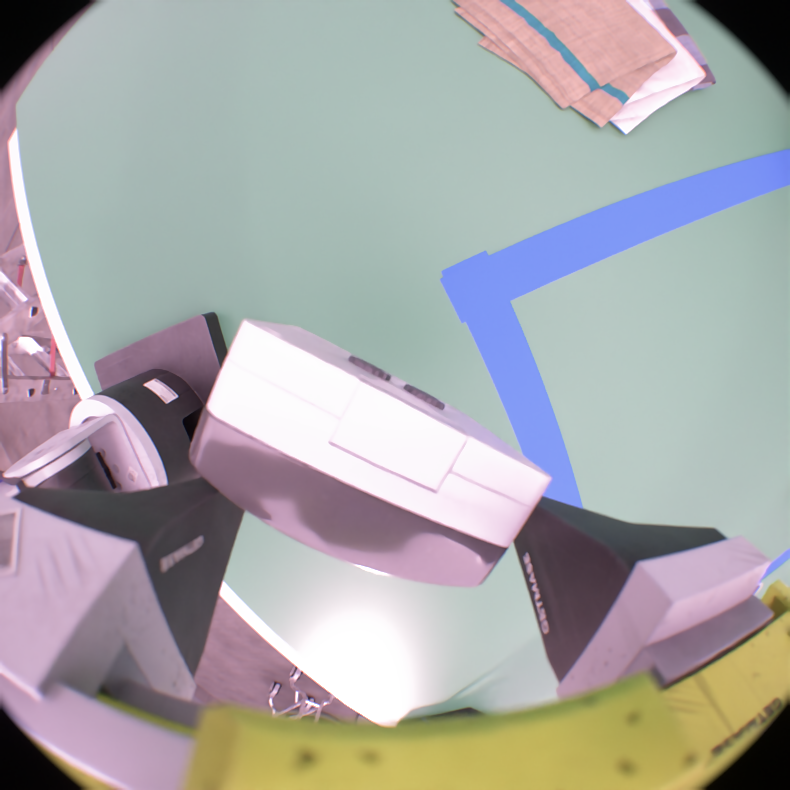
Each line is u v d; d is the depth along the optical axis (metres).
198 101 0.174
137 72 0.162
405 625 0.315
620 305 0.195
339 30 0.150
